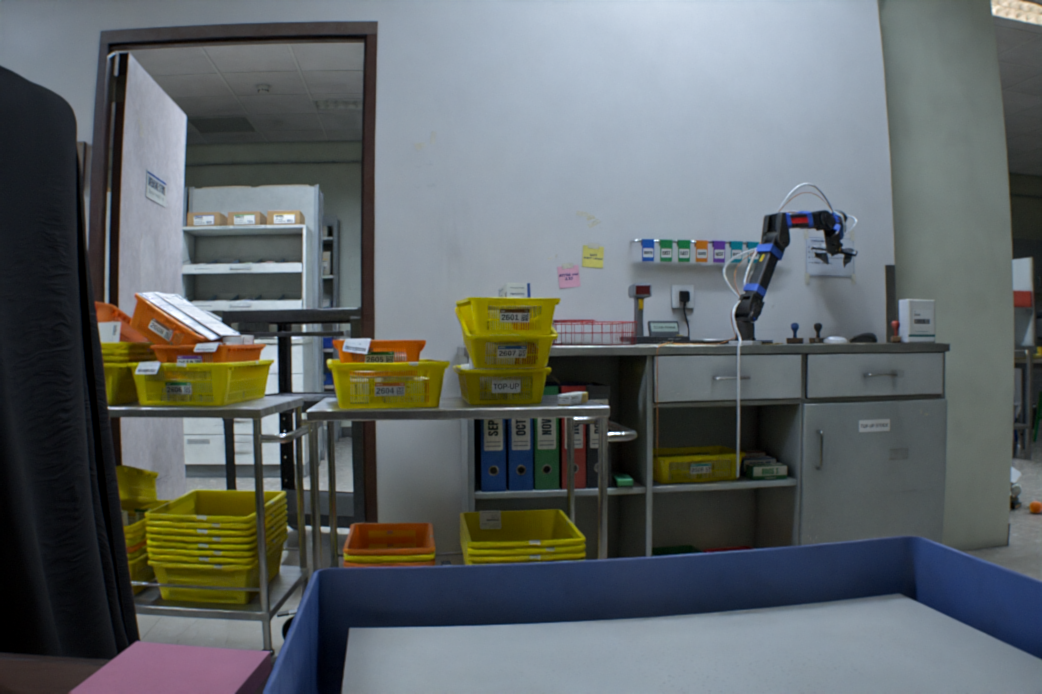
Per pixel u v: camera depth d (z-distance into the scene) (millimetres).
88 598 748
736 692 318
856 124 3113
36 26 2729
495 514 2437
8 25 2714
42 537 695
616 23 2992
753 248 3012
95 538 779
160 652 401
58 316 735
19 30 2721
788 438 2787
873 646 361
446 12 2916
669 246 2973
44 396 712
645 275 3012
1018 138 7549
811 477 2685
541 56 2959
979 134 3371
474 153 2934
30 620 624
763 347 2662
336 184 8245
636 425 2761
